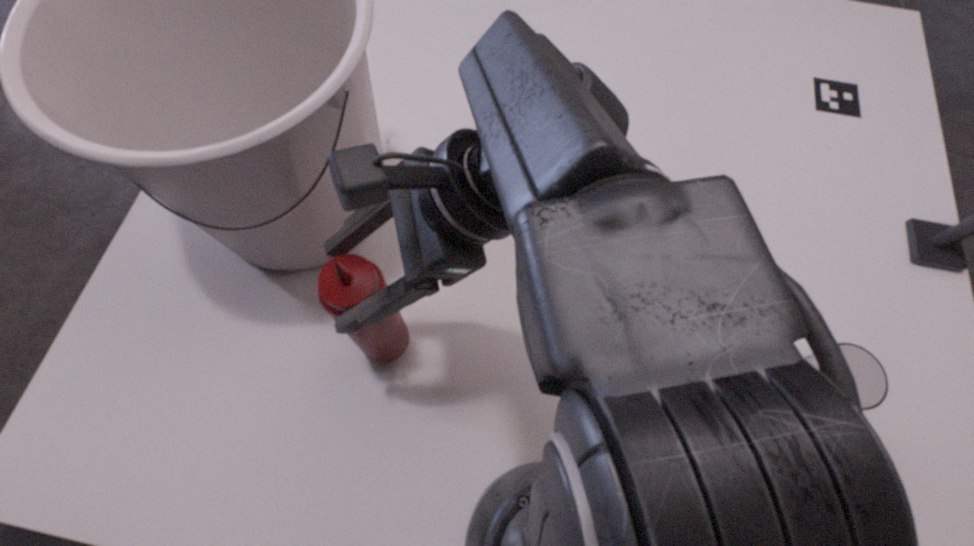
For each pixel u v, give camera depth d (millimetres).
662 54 742
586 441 97
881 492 85
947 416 541
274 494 494
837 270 608
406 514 490
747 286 114
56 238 1467
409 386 540
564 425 109
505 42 195
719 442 89
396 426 523
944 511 504
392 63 721
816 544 82
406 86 705
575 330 108
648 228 120
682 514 83
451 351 556
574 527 94
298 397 532
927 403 547
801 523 83
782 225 631
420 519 489
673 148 674
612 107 244
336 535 482
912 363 564
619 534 85
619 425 93
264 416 524
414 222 314
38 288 1402
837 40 762
